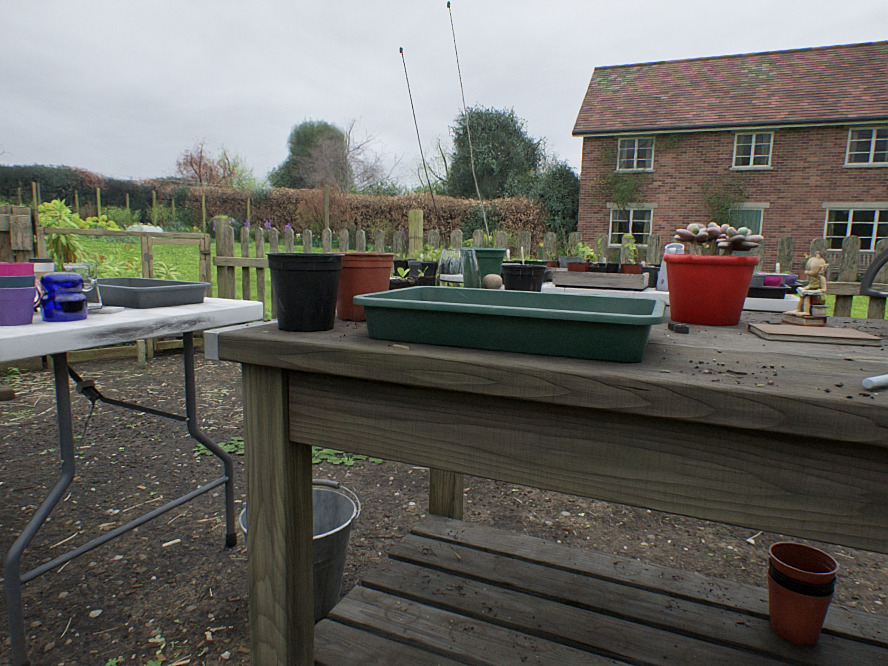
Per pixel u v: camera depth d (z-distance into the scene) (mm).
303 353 714
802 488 551
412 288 892
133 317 1303
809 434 510
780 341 808
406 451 717
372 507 2019
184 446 2556
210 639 1339
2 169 21805
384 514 1969
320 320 791
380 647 952
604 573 1183
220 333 765
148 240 4228
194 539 1779
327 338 741
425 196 21629
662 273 2458
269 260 779
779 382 558
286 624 822
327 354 700
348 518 1517
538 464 652
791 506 557
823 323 983
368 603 1067
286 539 804
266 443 789
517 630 1020
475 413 674
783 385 546
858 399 501
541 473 652
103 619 1400
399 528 1872
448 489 1417
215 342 767
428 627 1004
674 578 1171
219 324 1499
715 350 724
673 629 1023
